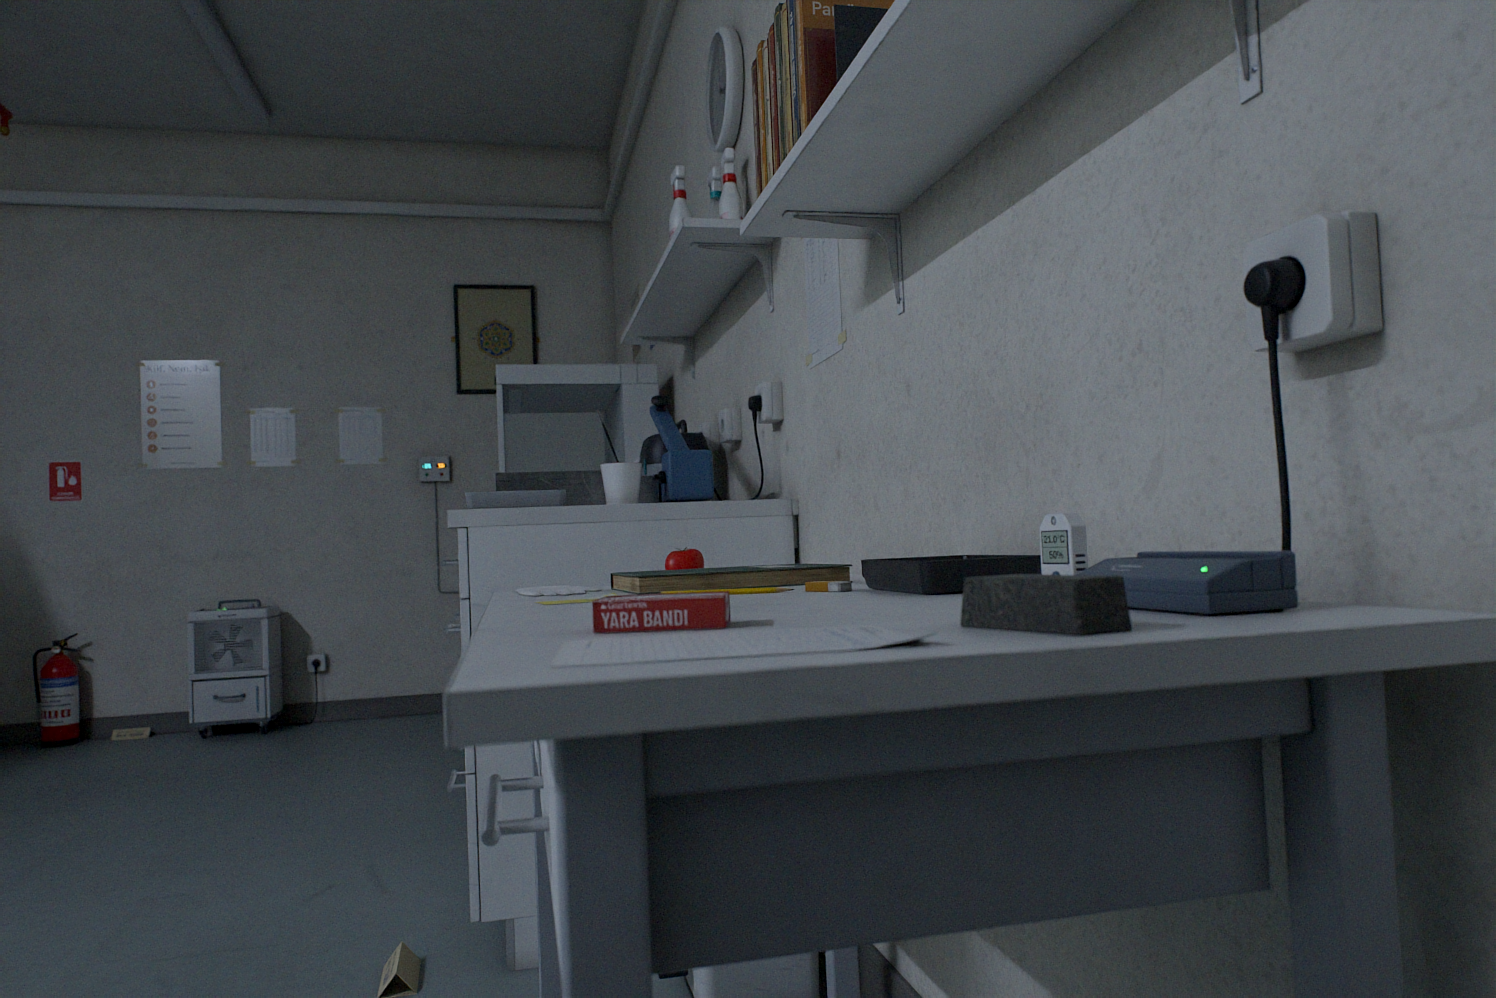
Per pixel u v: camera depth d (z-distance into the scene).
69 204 4.997
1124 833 0.624
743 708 0.485
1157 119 0.943
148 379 5.072
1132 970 1.028
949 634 0.620
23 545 4.921
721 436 2.704
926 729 0.570
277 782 3.790
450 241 5.427
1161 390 0.951
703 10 2.958
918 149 1.301
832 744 0.558
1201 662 0.541
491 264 5.470
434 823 3.113
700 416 3.221
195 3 3.853
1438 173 0.663
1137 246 0.979
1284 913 0.820
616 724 0.472
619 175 4.923
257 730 4.992
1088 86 1.051
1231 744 0.644
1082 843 0.618
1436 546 0.674
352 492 5.265
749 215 1.570
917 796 0.596
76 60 4.395
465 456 5.398
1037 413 1.175
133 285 5.076
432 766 3.959
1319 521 0.771
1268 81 0.806
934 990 1.530
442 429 5.378
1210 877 0.636
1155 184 0.949
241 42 4.303
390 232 5.360
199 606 5.082
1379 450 0.715
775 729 0.551
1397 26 0.689
